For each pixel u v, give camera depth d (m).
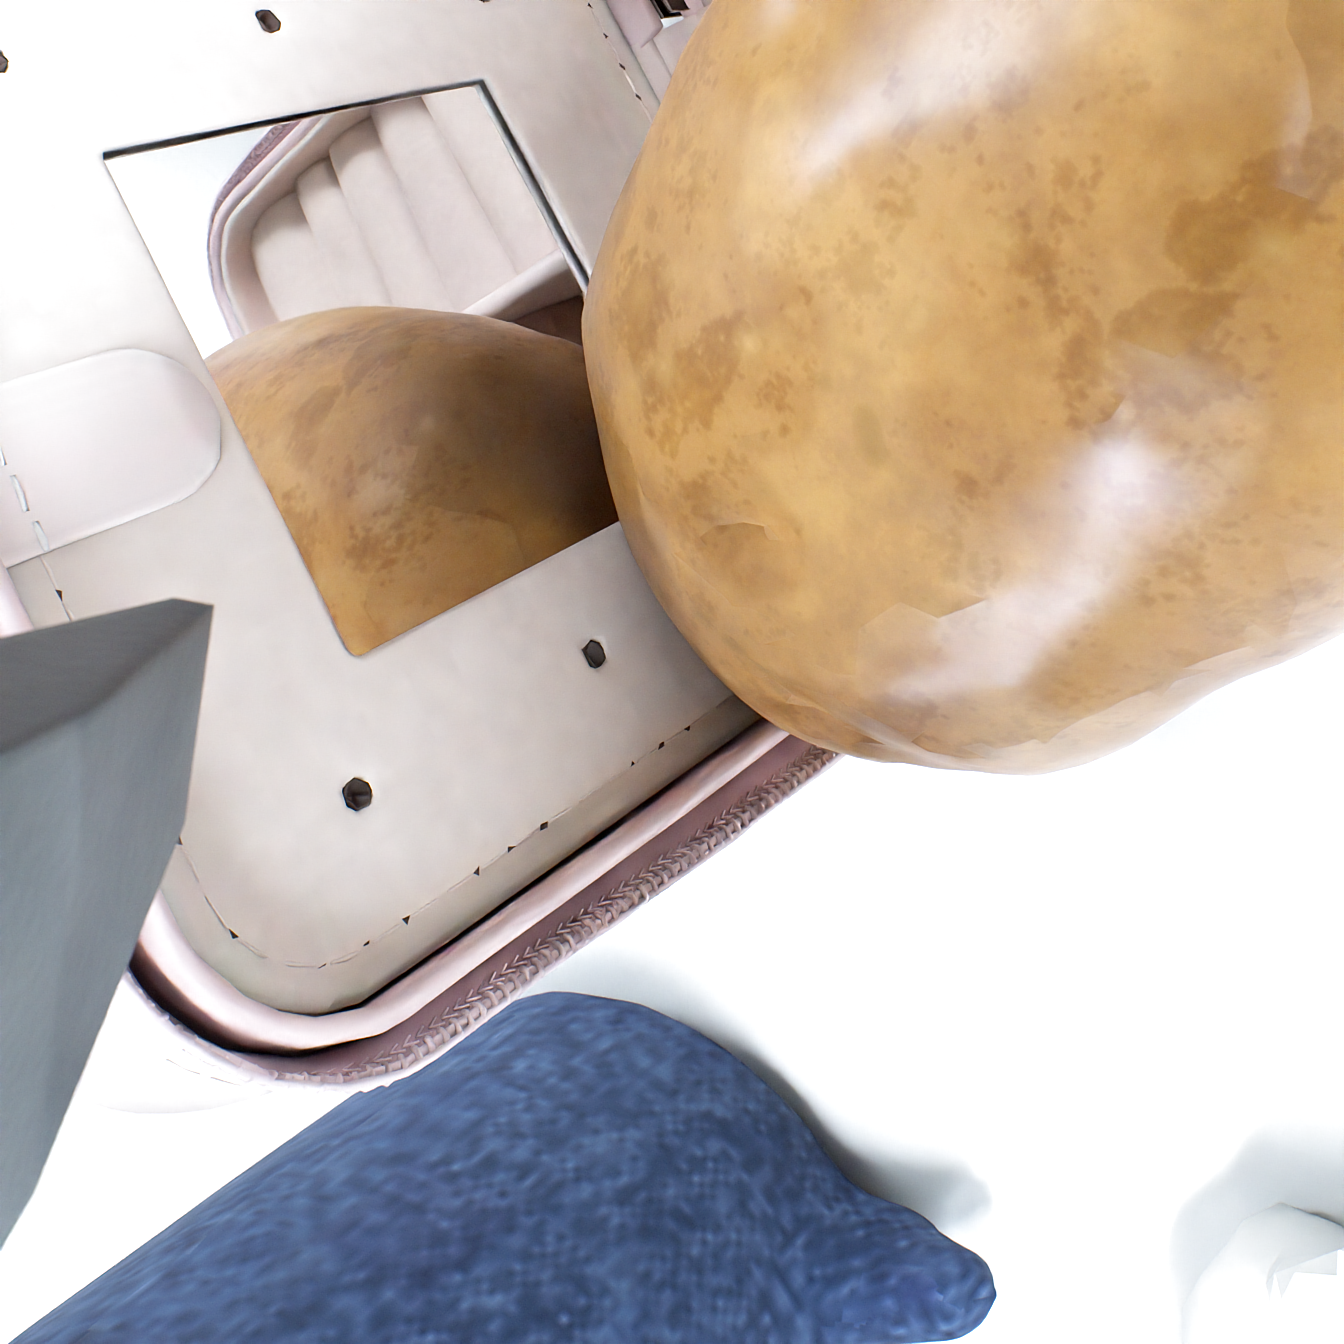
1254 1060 0.219
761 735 0.164
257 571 0.140
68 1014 0.056
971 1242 0.249
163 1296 0.212
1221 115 0.111
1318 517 0.120
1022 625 0.129
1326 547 0.123
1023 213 0.117
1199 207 0.113
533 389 0.170
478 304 0.170
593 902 0.147
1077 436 0.120
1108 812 0.223
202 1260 0.218
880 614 0.133
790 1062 0.261
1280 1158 0.220
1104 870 0.225
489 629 0.153
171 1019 0.121
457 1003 0.135
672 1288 0.221
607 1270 0.218
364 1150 0.236
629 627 0.164
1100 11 0.114
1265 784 0.211
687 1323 0.219
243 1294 0.209
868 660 0.135
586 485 0.169
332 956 0.131
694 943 0.266
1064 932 0.230
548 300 0.176
